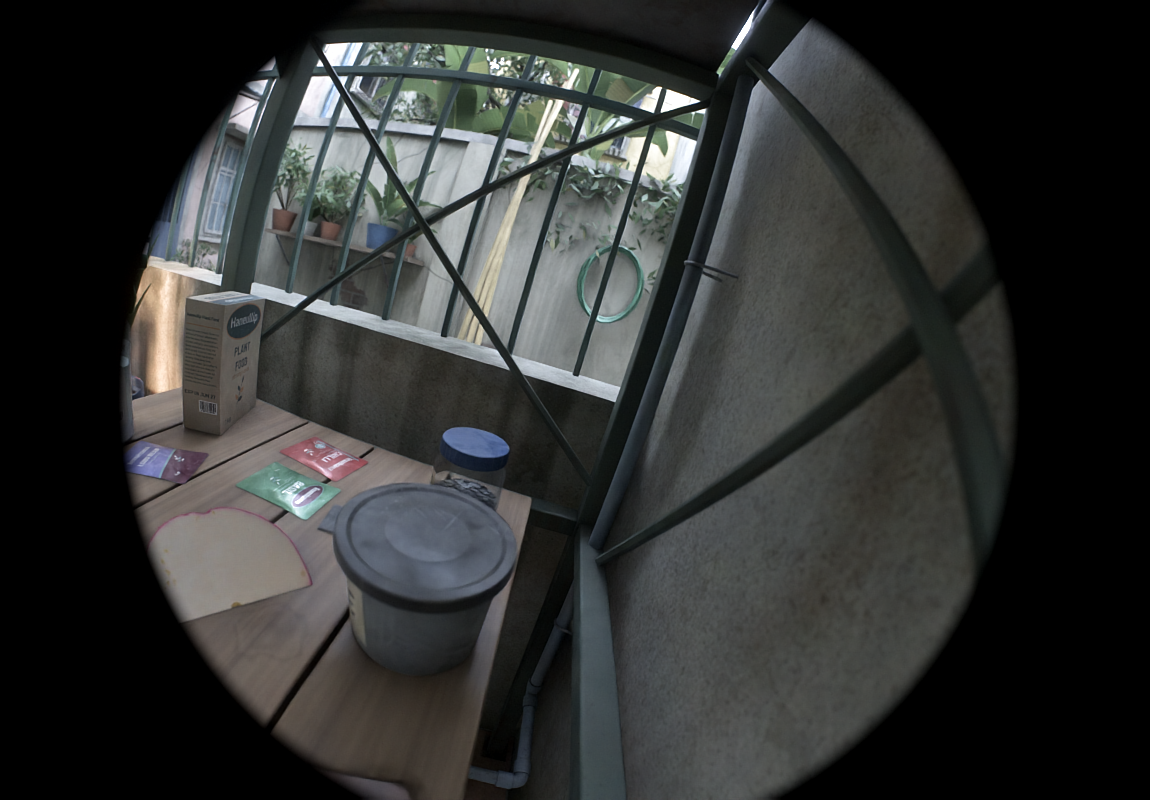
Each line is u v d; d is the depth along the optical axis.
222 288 0.444
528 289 0.626
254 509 0.280
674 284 0.435
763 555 0.203
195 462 0.290
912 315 0.083
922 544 0.102
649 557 0.387
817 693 0.119
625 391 0.467
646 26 0.320
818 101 0.240
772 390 0.252
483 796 0.567
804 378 0.216
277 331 0.529
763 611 0.182
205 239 3.314
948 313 0.074
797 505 0.189
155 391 0.564
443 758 0.153
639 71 0.385
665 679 0.252
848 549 0.140
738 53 0.294
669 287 0.436
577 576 0.410
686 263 0.382
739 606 0.206
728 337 0.357
